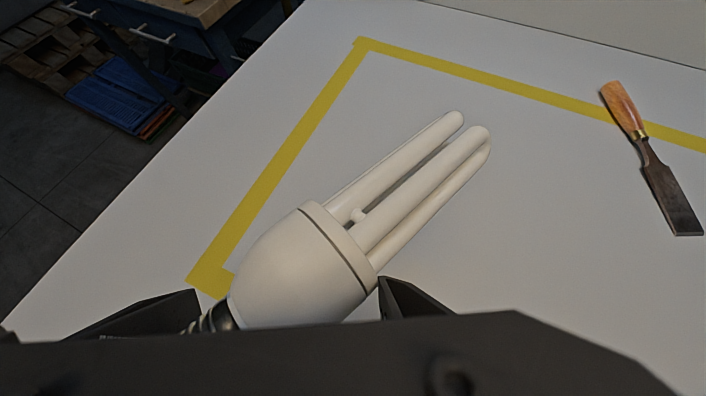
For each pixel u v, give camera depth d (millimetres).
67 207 1123
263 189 361
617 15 442
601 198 342
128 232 337
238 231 333
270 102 438
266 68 479
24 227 1084
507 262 307
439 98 433
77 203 1131
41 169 1222
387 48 496
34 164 1237
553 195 346
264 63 486
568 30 495
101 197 1142
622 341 266
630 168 362
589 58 471
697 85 434
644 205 336
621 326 273
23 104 1434
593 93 430
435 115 416
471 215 336
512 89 438
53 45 1271
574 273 299
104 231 338
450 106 424
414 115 417
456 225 330
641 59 467
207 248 324
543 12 488
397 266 309
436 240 322
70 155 1256
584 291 290
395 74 462
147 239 332
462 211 339
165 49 1477
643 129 367
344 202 89
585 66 461
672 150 374
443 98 432
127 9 610
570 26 488
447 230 327
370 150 387
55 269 316
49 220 1096
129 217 347
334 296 73
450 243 320
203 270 312
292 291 69
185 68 1065
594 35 483
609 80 443
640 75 448
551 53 479
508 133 395
